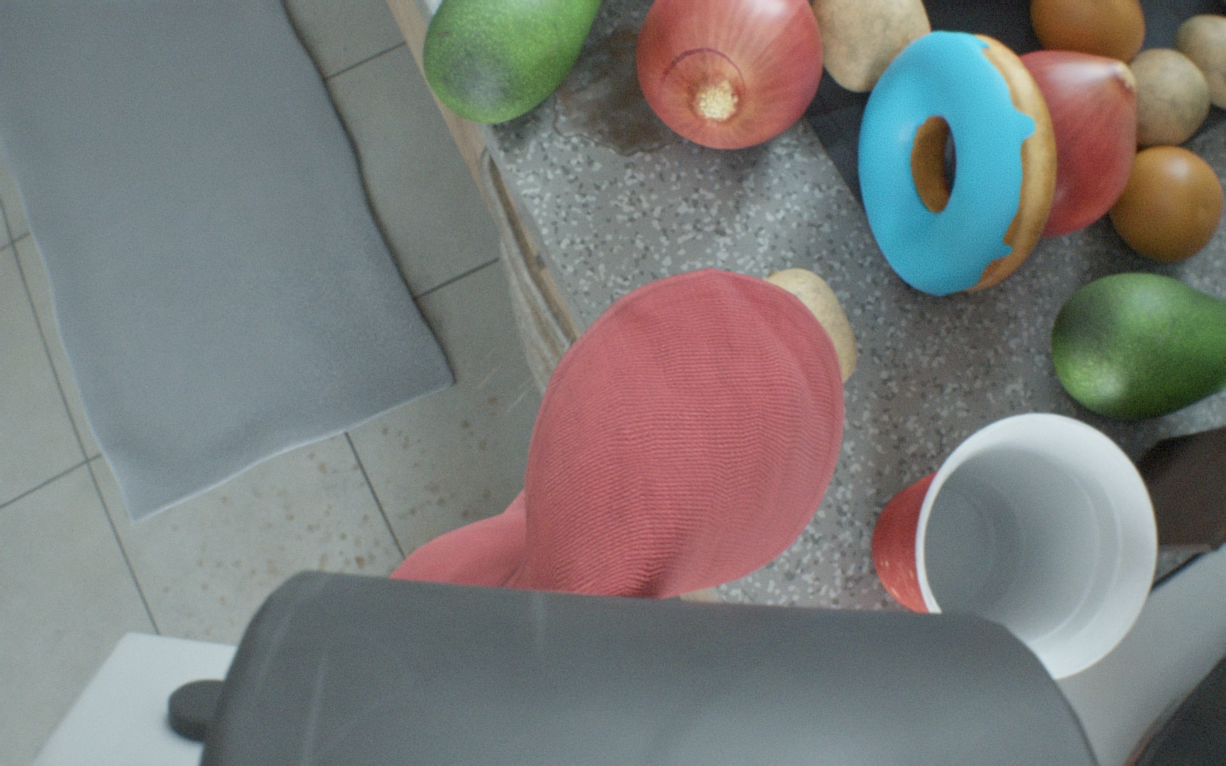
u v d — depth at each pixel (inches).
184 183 53.55
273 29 54.81
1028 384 16.64
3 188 53.56
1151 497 14.53
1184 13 17.74
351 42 55.19
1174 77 15.64
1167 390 14.71
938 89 14.10
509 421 52.30
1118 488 12.43
